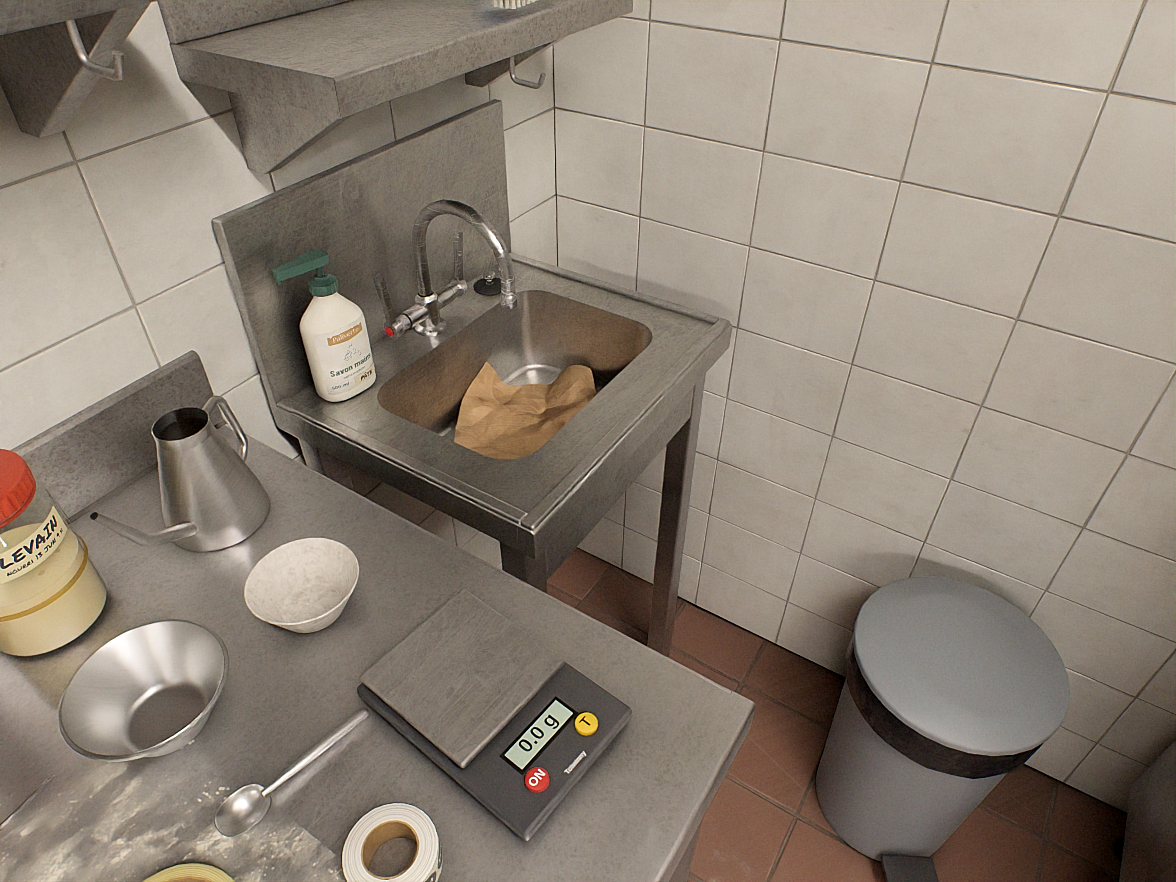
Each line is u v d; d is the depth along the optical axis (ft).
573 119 4.254
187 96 2.542
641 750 2.020
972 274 3.540
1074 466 3.767
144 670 2.121
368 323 3.531
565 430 3.125
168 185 2.597
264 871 1.787
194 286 2.816
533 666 2.093
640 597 6.106
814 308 4.081
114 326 2.613
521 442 3.731
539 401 4.022
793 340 4.258
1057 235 3.257
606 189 4.388
